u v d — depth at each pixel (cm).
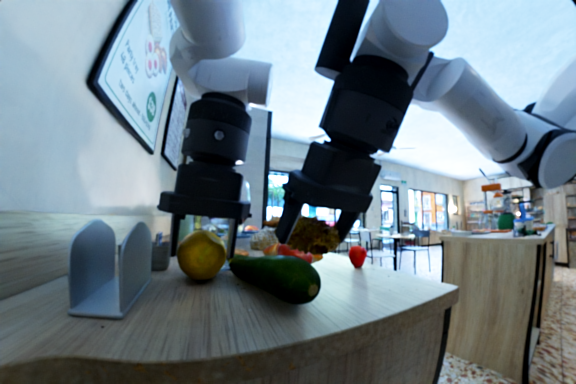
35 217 14.6
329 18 189.7
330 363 15.2
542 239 72.0
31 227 13.9
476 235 128.0
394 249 340.3
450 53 210.9
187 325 15.1
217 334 14.4
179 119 100.2
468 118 18.7
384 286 26.9
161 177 84.0
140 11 33.4
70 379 7.4
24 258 12.8
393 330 18.1
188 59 18.6
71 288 12.5
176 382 10.2
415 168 779.9
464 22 157.5
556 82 14.8
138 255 19.7
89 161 31.0
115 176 42.5
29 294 12.3
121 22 28.0
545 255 94.4
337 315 18.5
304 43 227.1
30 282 13.2
